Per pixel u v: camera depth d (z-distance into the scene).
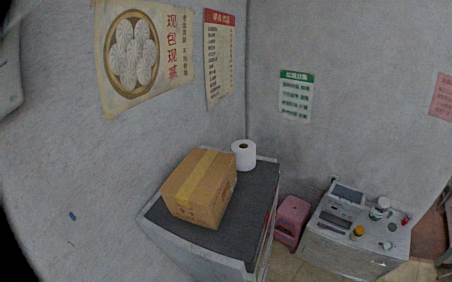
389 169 1.097
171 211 0.462
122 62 0.402
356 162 1.250
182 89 0.753
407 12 0.717
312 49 1.177
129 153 0.471
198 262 0.424
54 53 0.156
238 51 1.349
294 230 1.424
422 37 0.716
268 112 1.598
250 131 1.819
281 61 1.352
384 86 0.971
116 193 0.396
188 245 0.390
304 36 1.175
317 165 1.474
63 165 0.207
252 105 1.683
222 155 0.611
